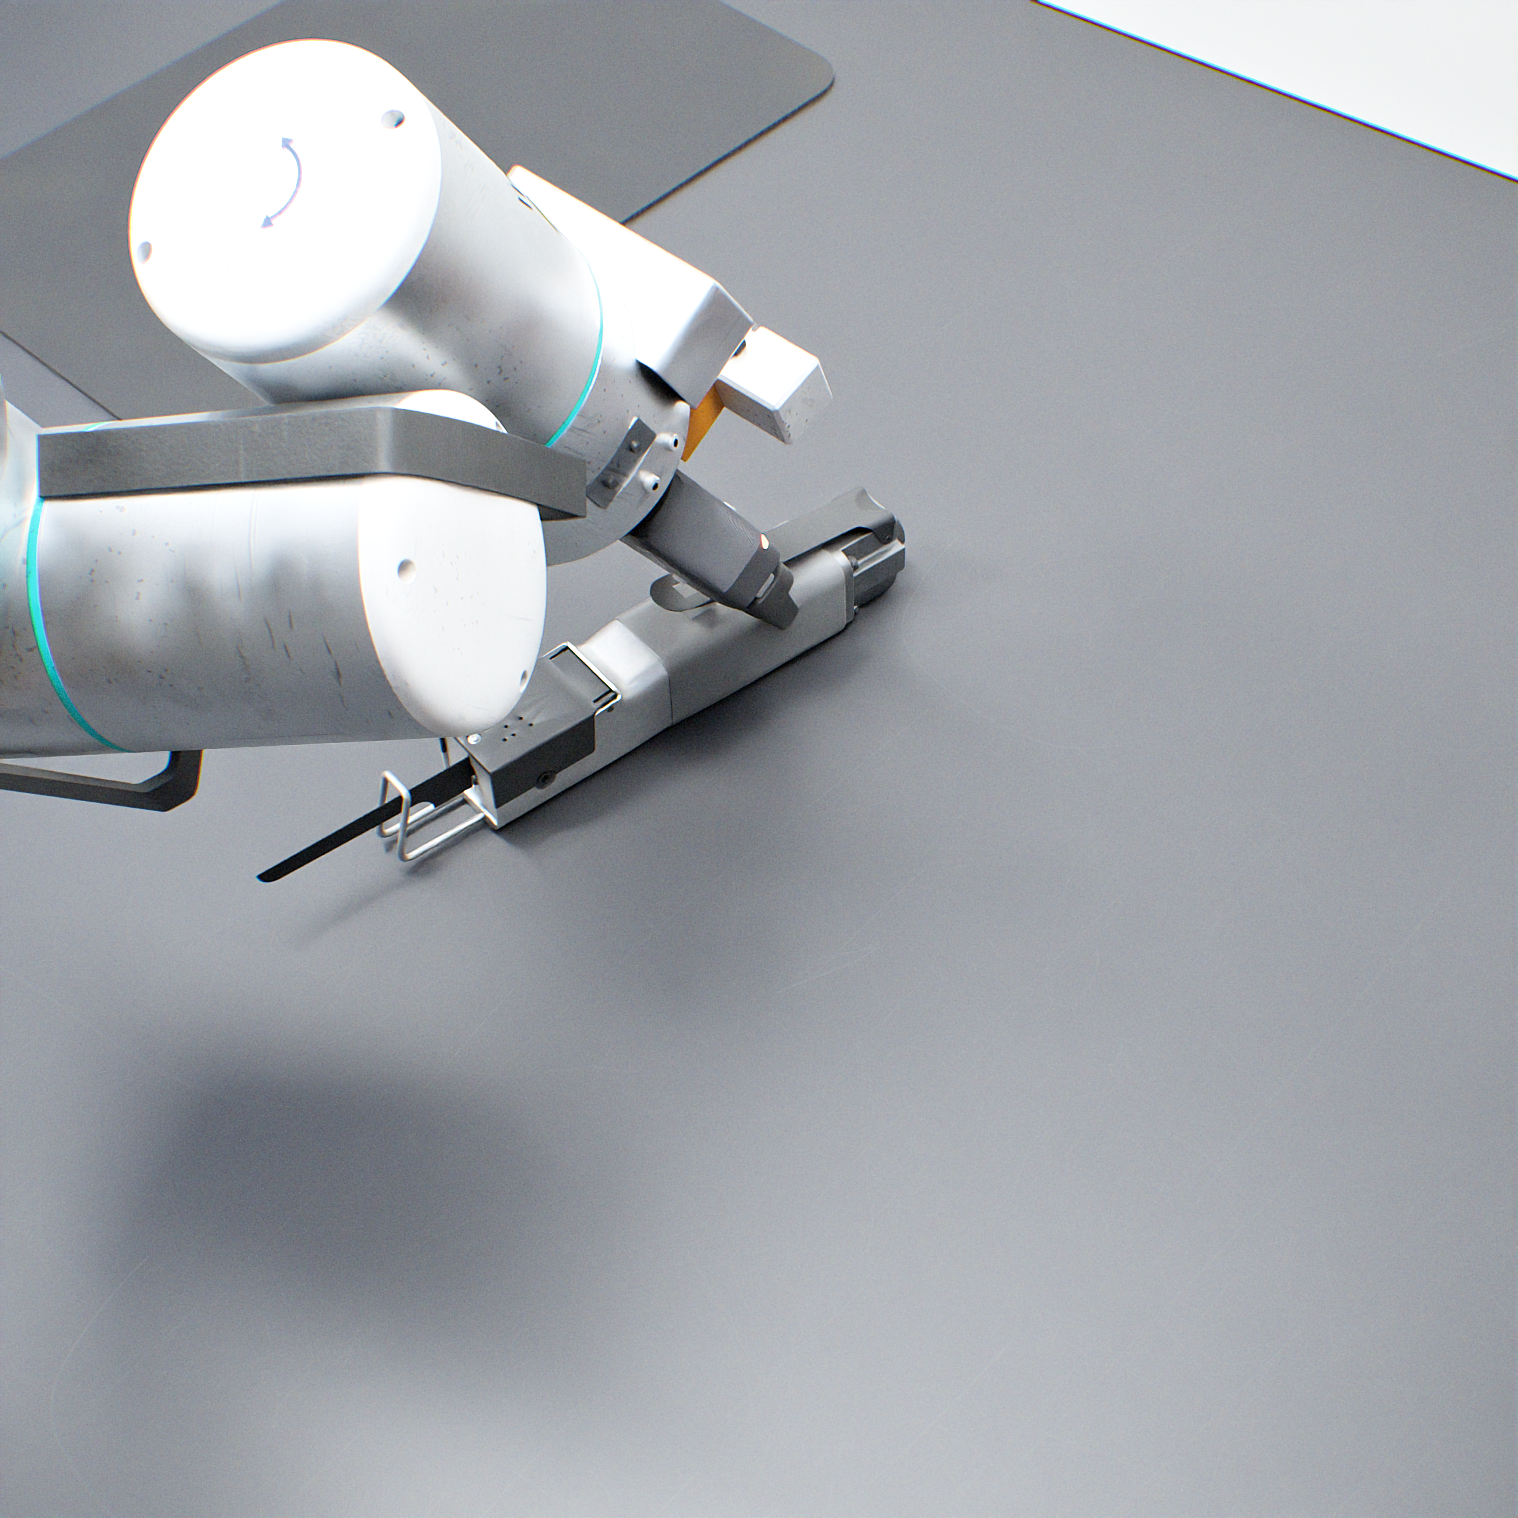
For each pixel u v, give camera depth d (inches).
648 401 36.43
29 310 51.16
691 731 44.11
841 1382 36.64
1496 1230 37.79
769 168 53.33
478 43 56.09
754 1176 38.74
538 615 33.59
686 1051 40.14
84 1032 40.70
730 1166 38.85
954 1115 39.28
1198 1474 35.63
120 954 41.61
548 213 37.20
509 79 55.27
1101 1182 38.49
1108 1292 37.38
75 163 53.97
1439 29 51.24
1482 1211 37.99
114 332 50.68
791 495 47.50
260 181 31.63
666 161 53.40
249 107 32.00
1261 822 42.53
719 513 39.55
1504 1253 37.56
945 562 46.34
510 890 42.15
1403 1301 37.14
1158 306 50.36
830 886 42.00
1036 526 46.82
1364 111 53.44
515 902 42.00
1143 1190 38.38
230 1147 39.33
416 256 31.25
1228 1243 37.80
